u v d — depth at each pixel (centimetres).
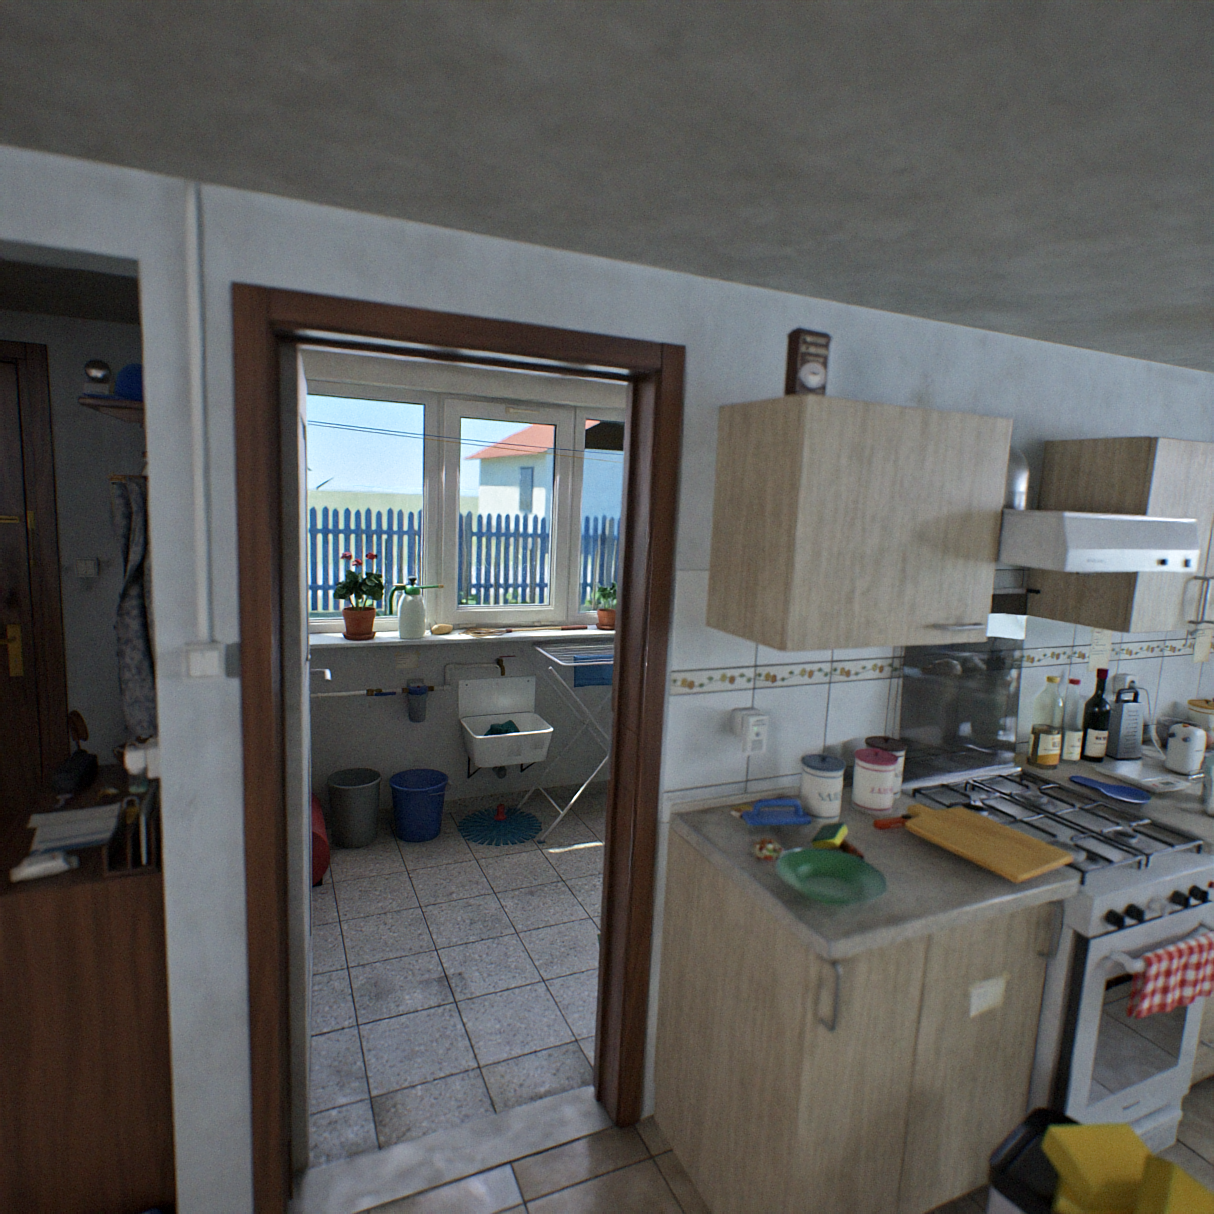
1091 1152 132.9
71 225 123.9
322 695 342.0
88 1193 154.8
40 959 144.9
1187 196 116.9
